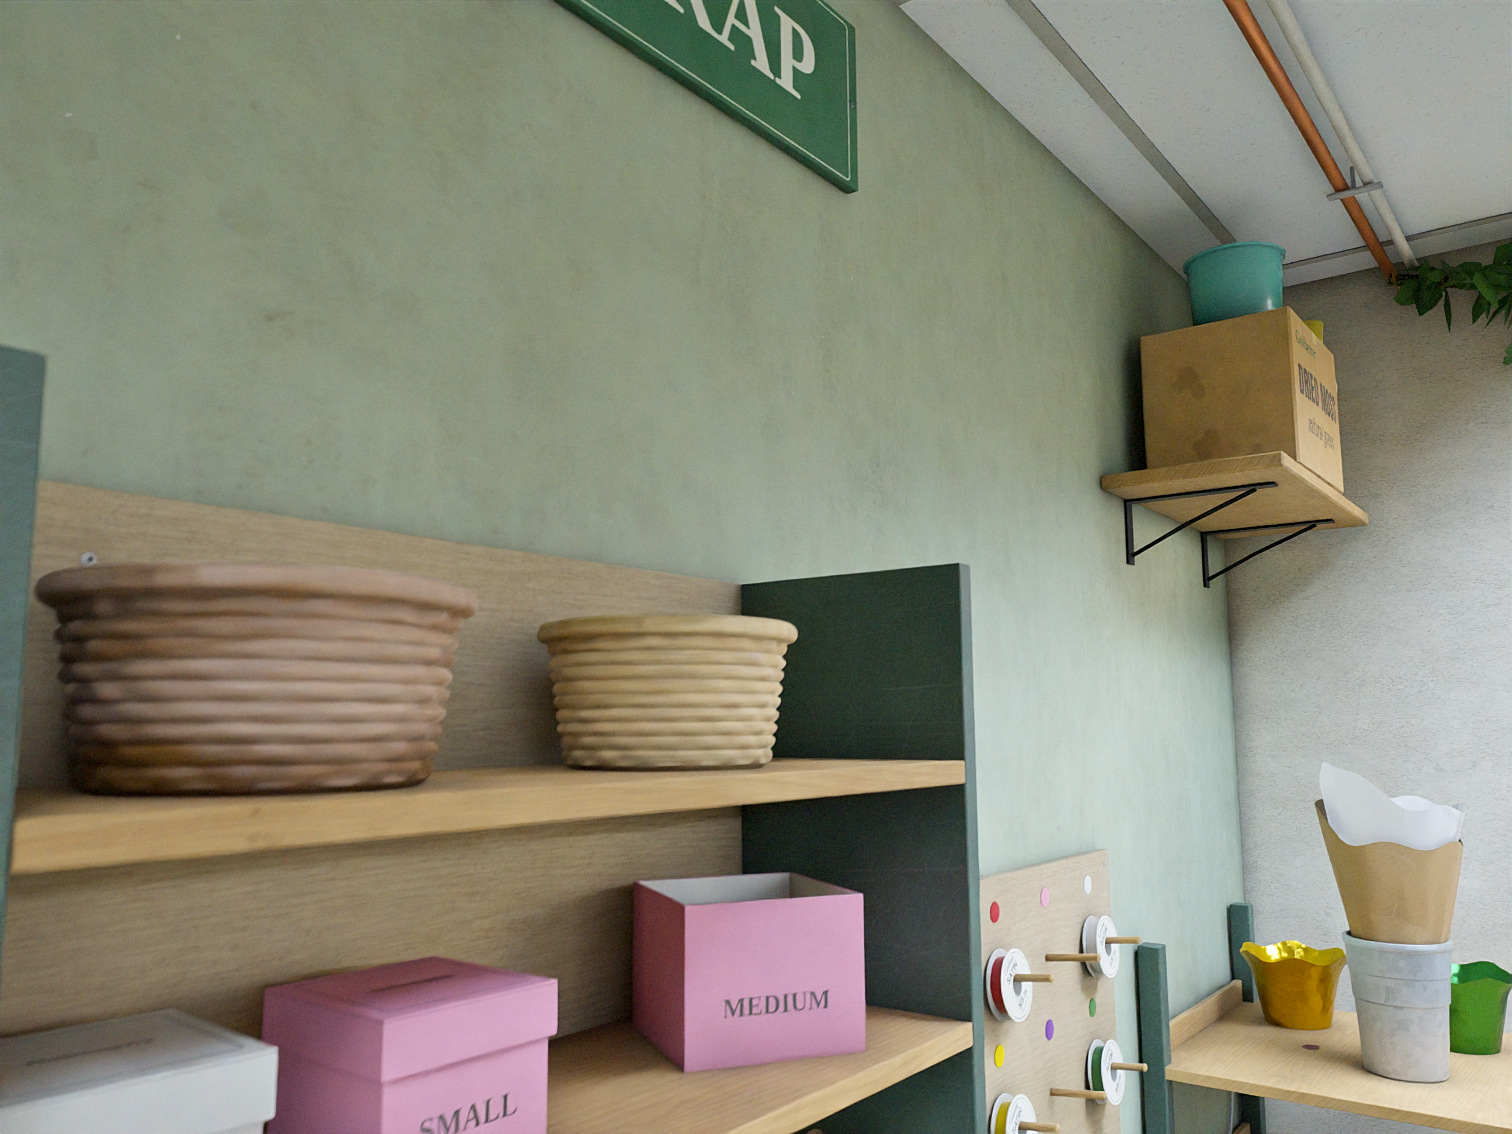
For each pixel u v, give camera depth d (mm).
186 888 649
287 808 458
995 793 1487
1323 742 2272
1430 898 1698
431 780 634
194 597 487
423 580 540
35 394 398
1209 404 1899
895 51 1438
